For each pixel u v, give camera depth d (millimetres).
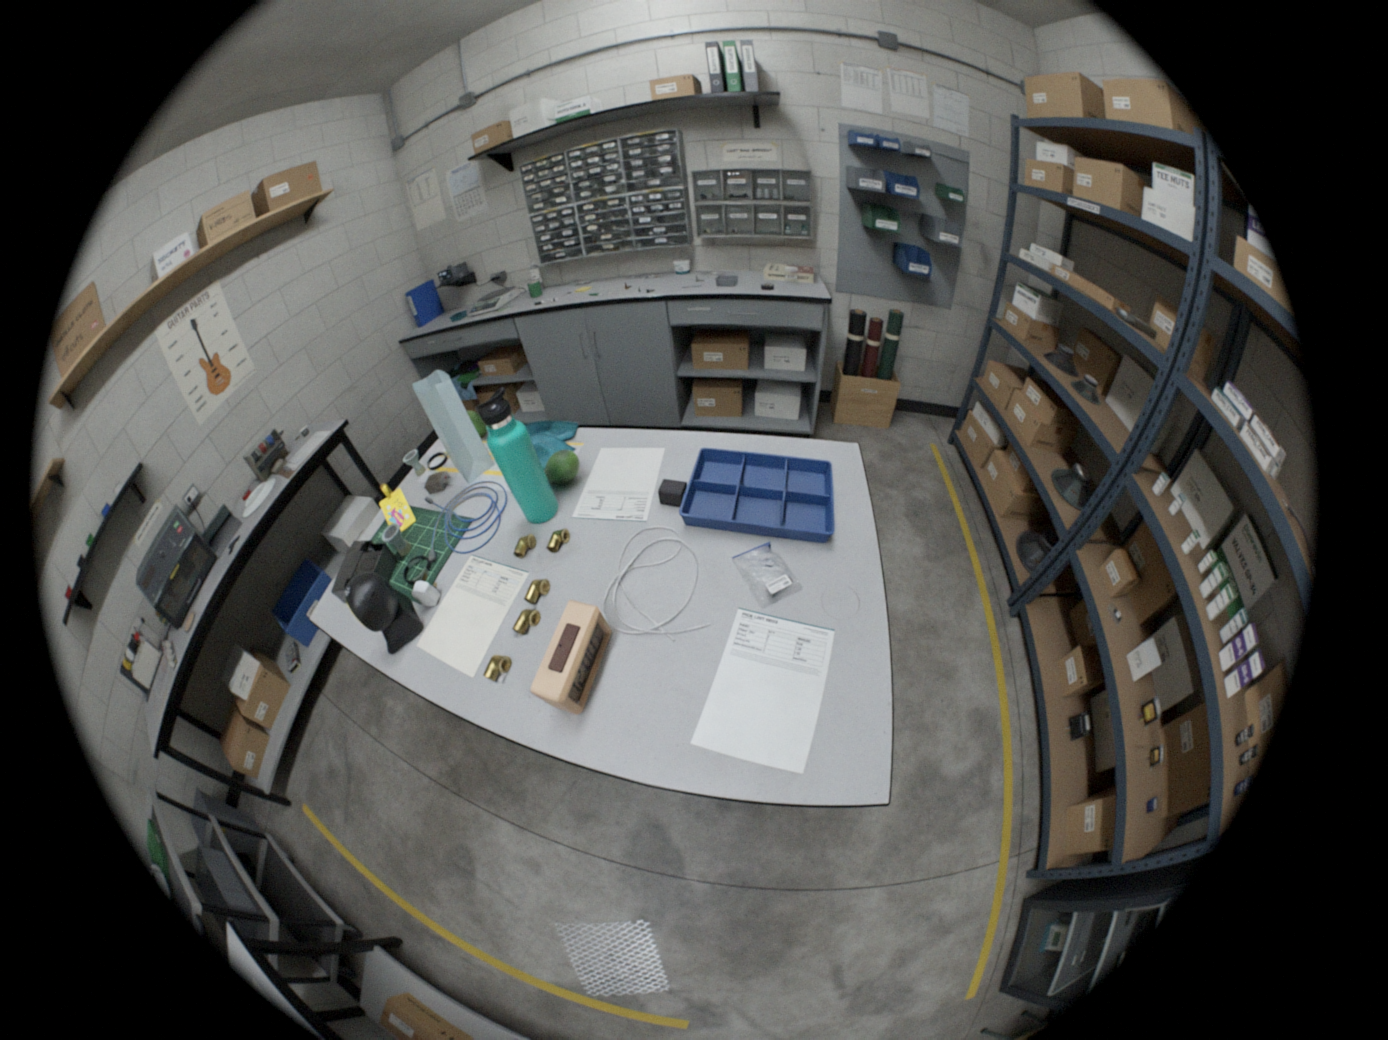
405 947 388
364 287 1670
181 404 619
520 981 411
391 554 647
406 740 1087
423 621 561
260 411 1145
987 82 581
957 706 998
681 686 466
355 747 1021
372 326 1830
